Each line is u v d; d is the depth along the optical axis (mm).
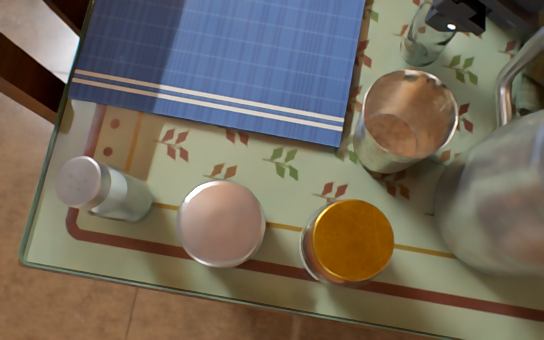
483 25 377
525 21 360
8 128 1269
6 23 1331
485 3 351
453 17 370
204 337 1166
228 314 1177
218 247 404
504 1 353
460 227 406
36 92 521
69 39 1322
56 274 1194
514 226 335
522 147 322
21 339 1162
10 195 1233
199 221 408
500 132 369
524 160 314
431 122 441
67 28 1329
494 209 348
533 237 325
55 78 548
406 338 1168
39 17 1335
